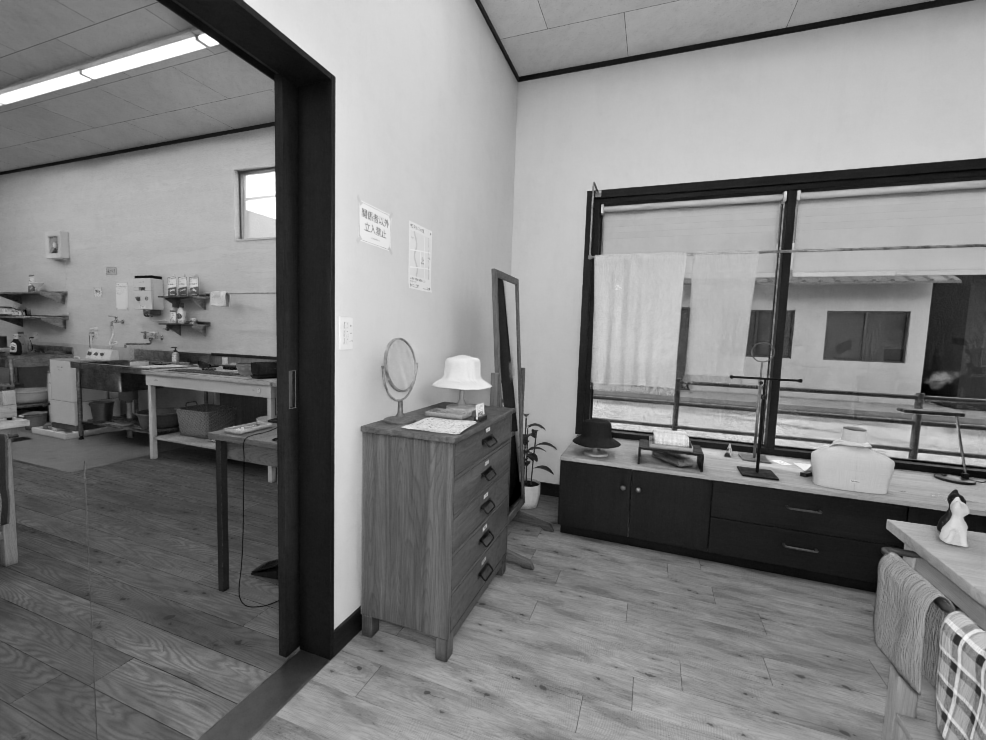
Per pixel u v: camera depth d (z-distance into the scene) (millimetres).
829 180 2550
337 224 1491
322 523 1545
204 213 4370
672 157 2845
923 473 2466
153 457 3837
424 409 2026
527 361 3283
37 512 2704
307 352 1517
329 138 1426
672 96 2821
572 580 2146
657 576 2208
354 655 1604
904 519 2021
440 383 1992
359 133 1570
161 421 4152
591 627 1802
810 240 2654
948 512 1102
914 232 2479
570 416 3195
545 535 2622
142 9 2603
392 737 1284
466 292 2536
